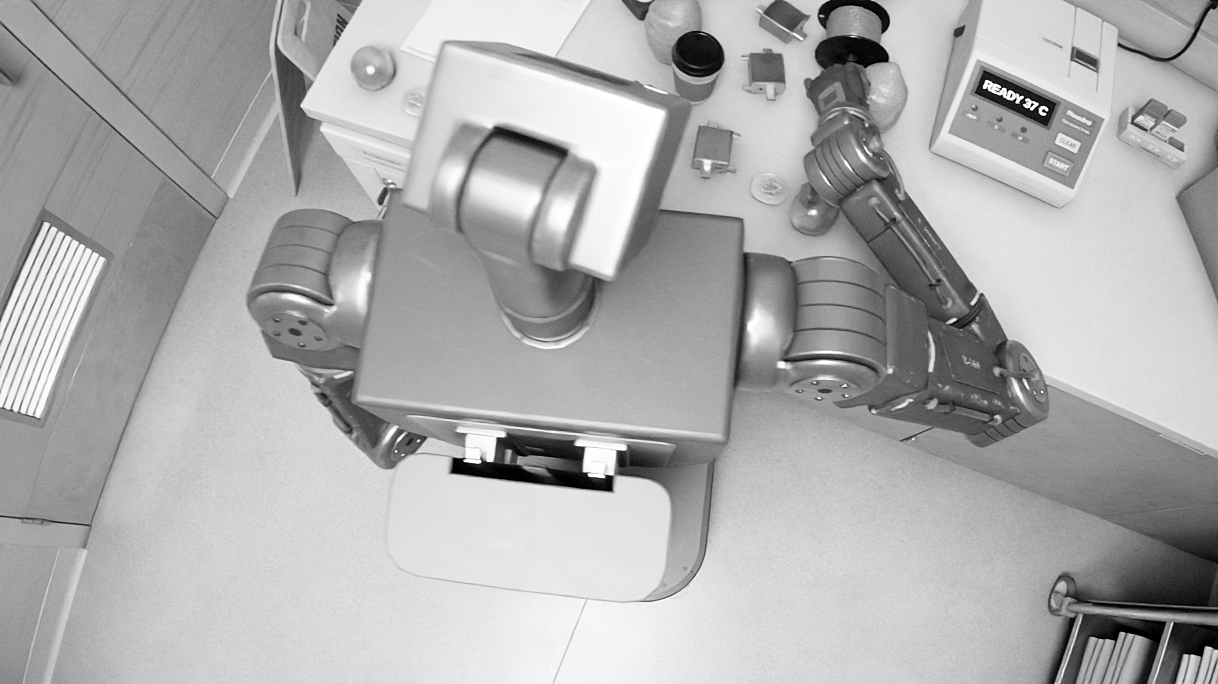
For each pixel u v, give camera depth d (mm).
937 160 1076
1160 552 1810
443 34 1125
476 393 580
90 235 1553
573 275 513
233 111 1933
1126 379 1005
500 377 582
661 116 382
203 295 1992
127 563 1839
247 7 1799
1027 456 1496
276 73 1544
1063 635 1774
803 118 1091
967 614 1796
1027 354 835
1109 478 1412
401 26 1133
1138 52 1118
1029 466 1558
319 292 626
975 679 1759
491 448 624
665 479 1633
